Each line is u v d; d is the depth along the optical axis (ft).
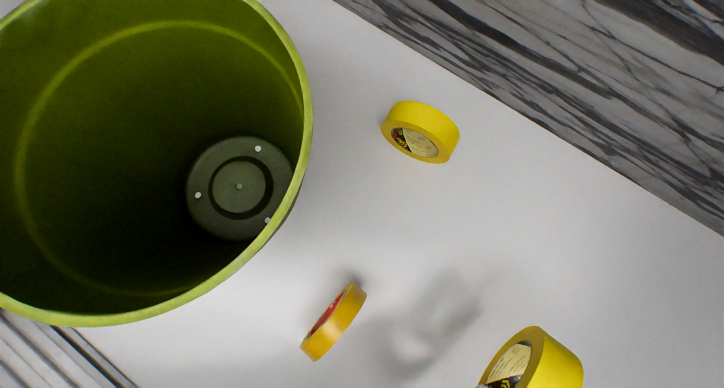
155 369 1.470
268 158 1.698
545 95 1.565
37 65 0.933
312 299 1.545
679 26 1.006
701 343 1.500
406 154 1.720
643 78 1.208
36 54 0.917
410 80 1.834
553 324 1.519
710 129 1.213
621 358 1.484
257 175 1.640
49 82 0.981
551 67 1.413
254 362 1.477
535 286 1.561
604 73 1.286
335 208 1.653
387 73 1.845
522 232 1.624
